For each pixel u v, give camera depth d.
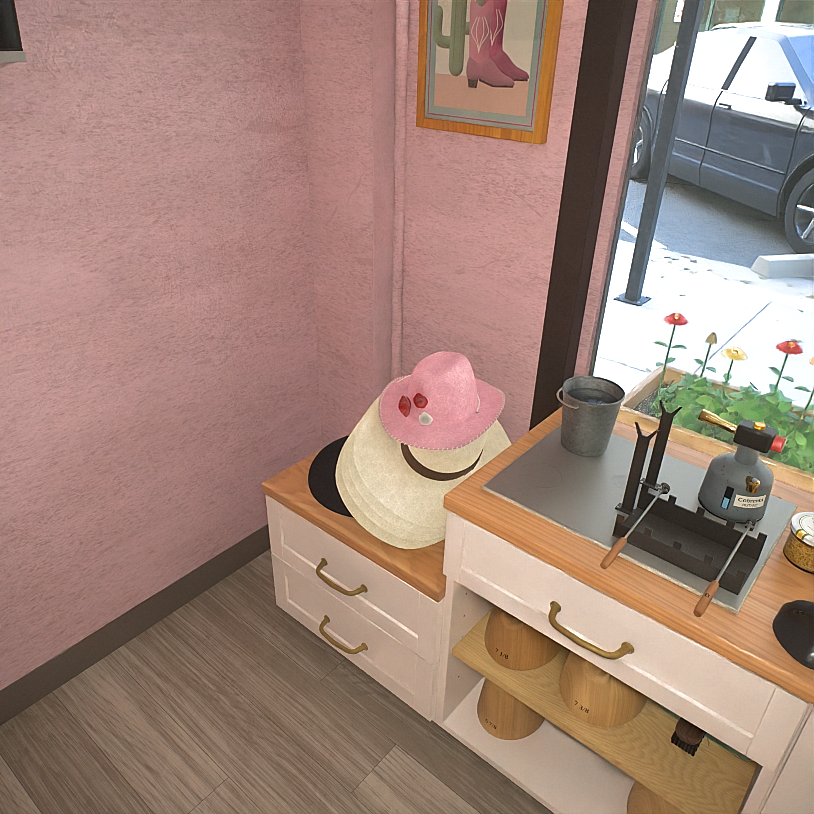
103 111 1.315
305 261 1.852
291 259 1.812
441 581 1.359
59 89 1.243
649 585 1.031
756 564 1.066
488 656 1.417
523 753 1.486
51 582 1.588
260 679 1.738
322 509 1.548
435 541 1.446
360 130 1.588
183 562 1.891
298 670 1.763
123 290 1.473
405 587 1.405
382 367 1.907
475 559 1.239
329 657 1.801
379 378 1.914
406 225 1.709
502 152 1.459
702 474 1.273
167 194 1.474
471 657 1.414
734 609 0.986
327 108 1.629
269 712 1.657
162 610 1.888
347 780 1.516
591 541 1.110
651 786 1.196
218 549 1.981
